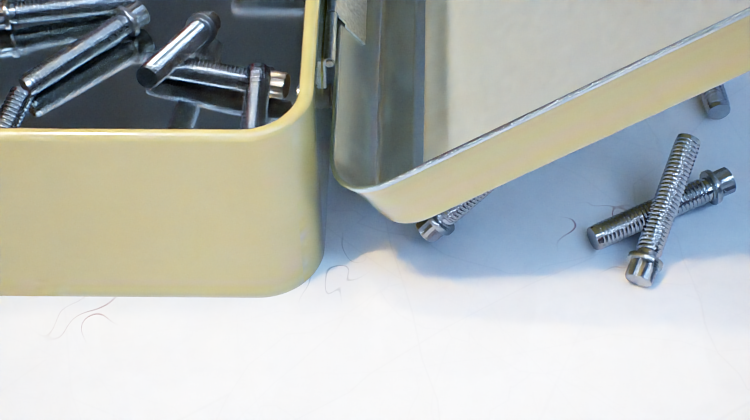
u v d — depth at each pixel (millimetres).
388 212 383
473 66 404
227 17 457
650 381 390
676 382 389
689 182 423
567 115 356
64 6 452
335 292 406
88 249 393
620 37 379
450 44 414
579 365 392
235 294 404
